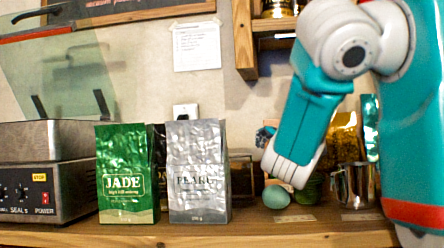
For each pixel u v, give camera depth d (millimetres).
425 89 382
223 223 769
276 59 1114
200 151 778
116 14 1170
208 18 1145
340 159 995
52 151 750
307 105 466
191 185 782
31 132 756
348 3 406
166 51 1167
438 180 360
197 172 779
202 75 1150
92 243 721
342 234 646
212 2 1120
